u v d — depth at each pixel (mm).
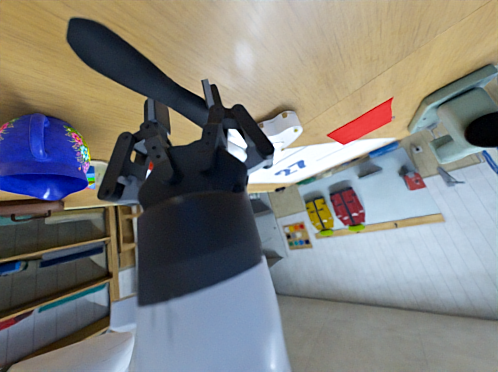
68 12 165
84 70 216
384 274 2448
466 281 1922
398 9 261
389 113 656
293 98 397
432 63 426
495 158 1532
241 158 611
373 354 1820
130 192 112
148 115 129
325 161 1186
